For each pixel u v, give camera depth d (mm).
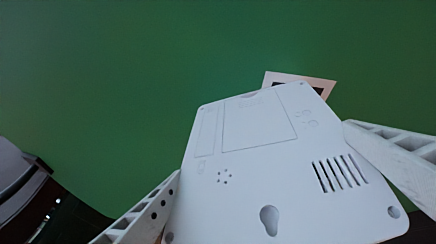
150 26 94
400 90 118
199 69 114
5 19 82
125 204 356
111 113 146
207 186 70
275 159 70
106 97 133
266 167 68
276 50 103
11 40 92
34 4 77
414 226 629
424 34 84
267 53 105
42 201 577
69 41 98
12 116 159
